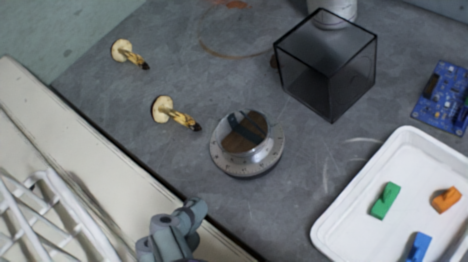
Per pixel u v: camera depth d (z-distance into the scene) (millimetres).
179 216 194
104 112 541
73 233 303
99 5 622
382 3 536
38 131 391
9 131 403
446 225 351
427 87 434
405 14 515
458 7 471
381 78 465
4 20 519
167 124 502
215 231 289
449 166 377
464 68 442
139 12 656
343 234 371
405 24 504
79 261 262
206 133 480
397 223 364
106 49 620
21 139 391
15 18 530
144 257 193
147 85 550
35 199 310
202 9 618
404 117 428
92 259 297
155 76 557
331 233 375
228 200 423
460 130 400
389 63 475
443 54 463
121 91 556
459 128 402
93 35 641
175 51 576
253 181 429
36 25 559
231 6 605
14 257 313
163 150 481
